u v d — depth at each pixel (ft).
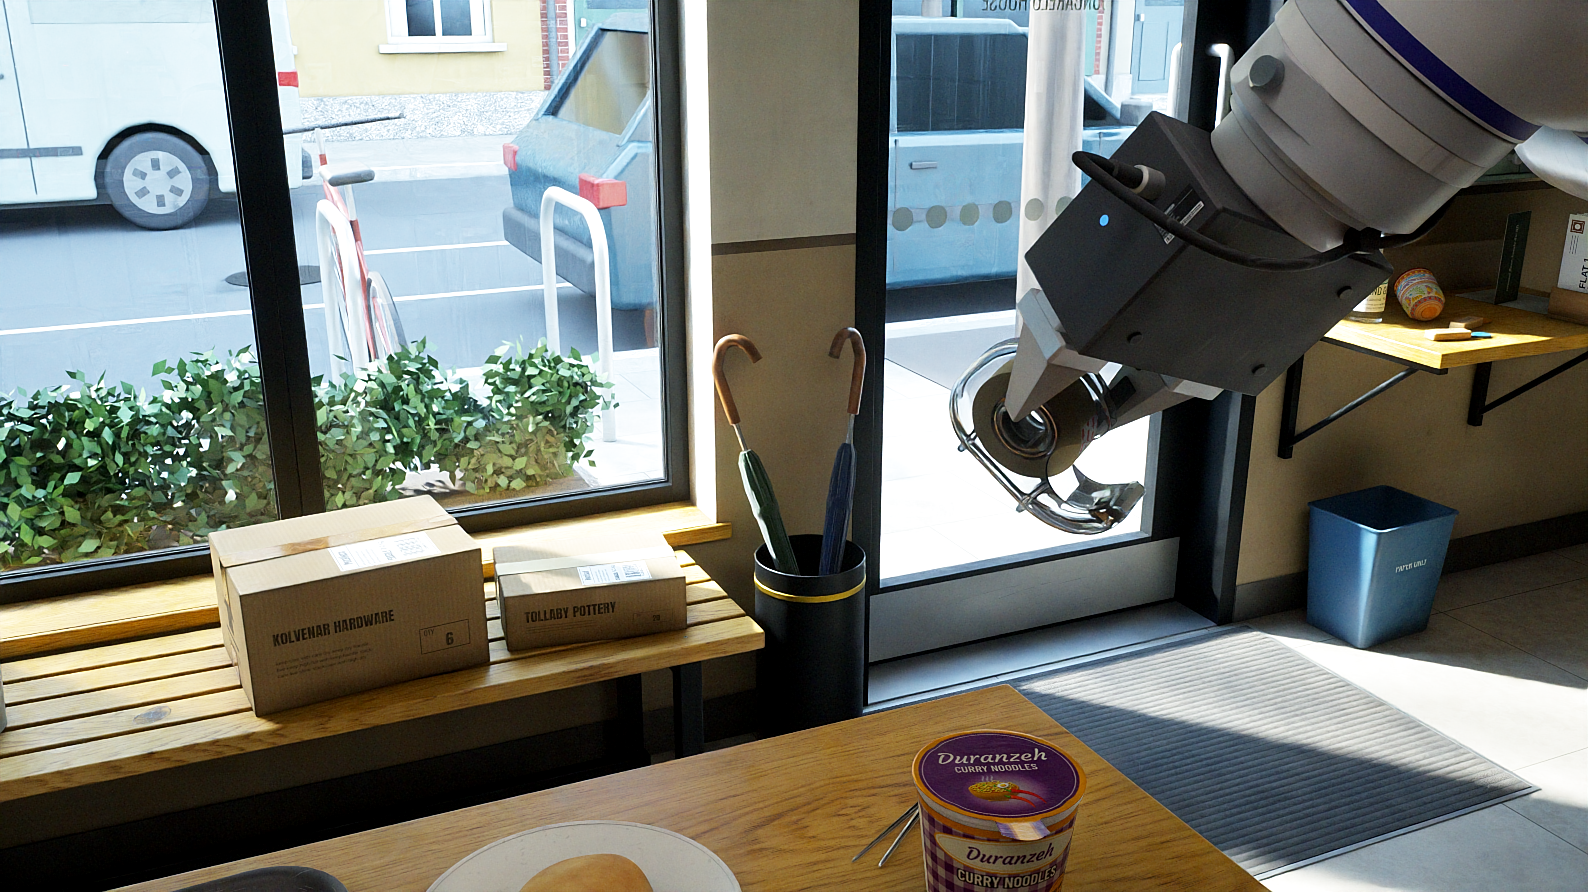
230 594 6.830
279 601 6.647
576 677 7.256
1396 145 1.589
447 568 7.042
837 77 8.409
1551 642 10.848
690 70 8.305
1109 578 11.142
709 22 7.983
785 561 8.721
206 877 2.819
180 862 7.288
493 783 8.009
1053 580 10.903
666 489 9.269
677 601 7.613
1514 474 12.118
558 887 2.550
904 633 10.444
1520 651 10.700
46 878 7.811
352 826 7.634
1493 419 11.795
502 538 8.703
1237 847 8.226
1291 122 1.630
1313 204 1.691
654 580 7.533
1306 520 11.207
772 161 8.392
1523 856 8.161
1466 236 11.028
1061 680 10.224
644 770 3.207
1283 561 11.233
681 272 8.864
